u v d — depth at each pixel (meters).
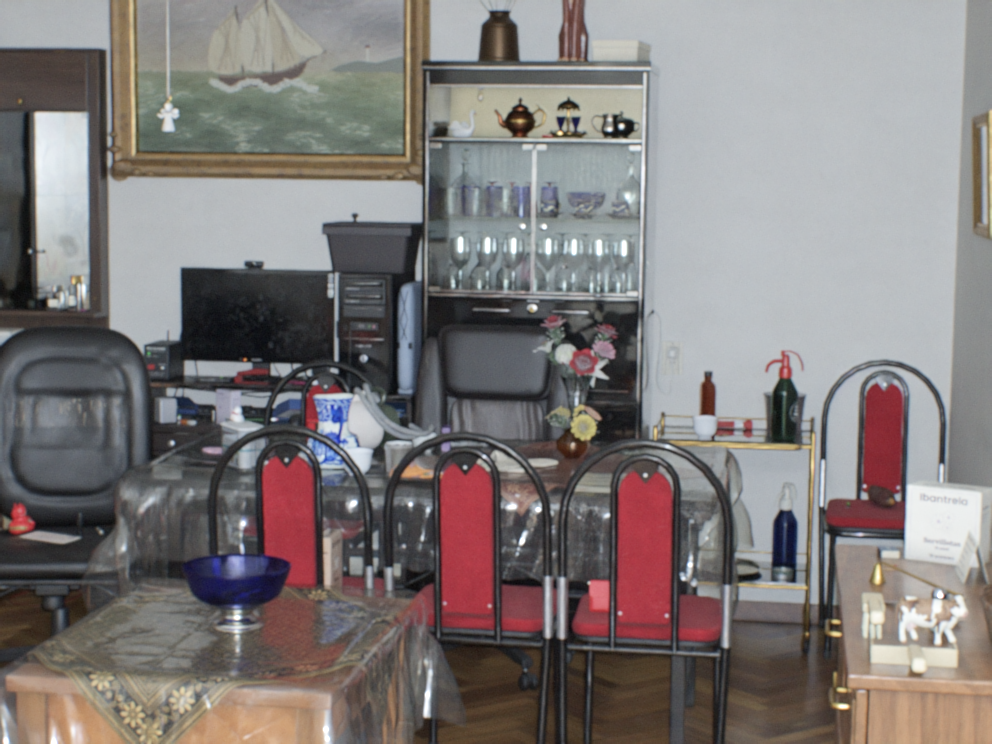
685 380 6.636
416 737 5.269
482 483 4.579
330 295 6.610
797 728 5.403
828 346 6.543
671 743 5.048
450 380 6.099
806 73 6.449
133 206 6.887
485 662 6.078
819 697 5.725
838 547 3.815
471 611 4.660
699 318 6.603
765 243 6.537
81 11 6.835
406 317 6.316
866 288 6.499
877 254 6.480
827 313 6.530
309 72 6.706
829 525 6.174
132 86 6.801
